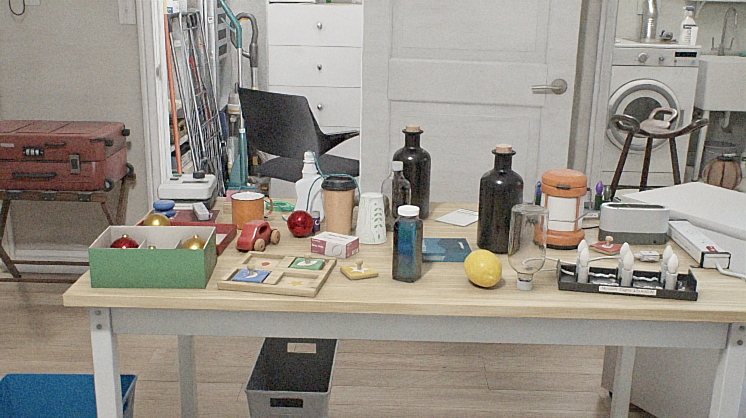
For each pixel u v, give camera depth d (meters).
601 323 1.602
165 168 3.616
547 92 3.297
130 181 3.605
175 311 1.607
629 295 1.602
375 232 1.882
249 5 4.840
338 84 4.555
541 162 3.379
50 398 2.251
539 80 3.290
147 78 3.464
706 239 1.864
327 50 4.503
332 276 1.674
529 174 3.410
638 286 1.621
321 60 4.518
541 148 3.364
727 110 5.602
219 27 4.342
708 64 5.513
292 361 2.522
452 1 3.266
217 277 1.654
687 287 1.642
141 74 3.455
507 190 1.791
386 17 3.326
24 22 3.417
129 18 3.401
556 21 3.216
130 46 3.439
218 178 4.238
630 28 6.015
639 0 5.950
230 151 4.196
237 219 1.965
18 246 3.698
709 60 5.939
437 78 3.358
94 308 1.597
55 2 3.392
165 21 3.602
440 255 1.769
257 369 2.345
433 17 3.296
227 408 2.582
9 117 3.532
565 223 1.863
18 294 3.467
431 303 1.549
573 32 3.216
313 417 2.199
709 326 1.601
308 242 1.889
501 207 1.802
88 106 3.513
